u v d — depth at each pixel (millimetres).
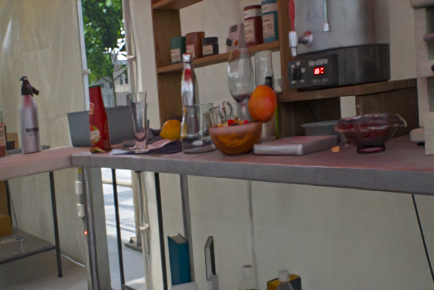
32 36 4536
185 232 2446
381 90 1291
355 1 1299
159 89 2345
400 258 1775
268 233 2297
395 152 1095
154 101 2985
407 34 1673
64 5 3882
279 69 2163
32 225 5081
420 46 1158
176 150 1734
